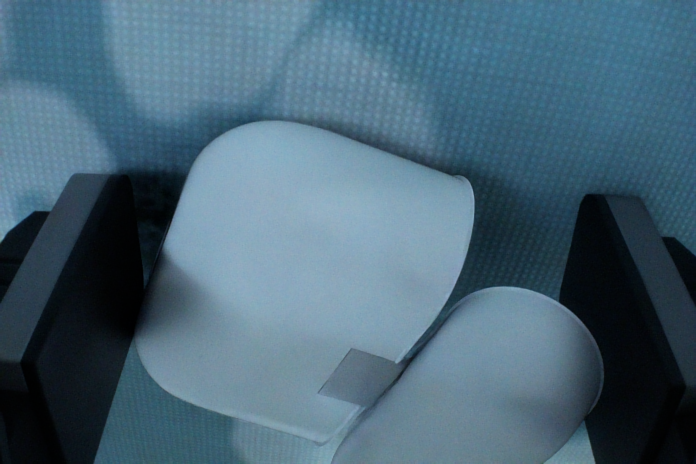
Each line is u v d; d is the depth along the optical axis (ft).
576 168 0.330
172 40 0.290
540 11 0.278
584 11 0.277
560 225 0.354
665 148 0.321
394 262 0.283
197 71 0.300
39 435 0.238
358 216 0.278
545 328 0.271
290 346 0.312
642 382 0.250
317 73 0.300
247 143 0.282
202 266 0.288
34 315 0.241
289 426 0.355
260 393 0.337
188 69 0.300
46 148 0.328
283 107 0.312
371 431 0.313
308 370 0.323
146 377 0.448
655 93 0.301
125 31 0.287
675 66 0.292
